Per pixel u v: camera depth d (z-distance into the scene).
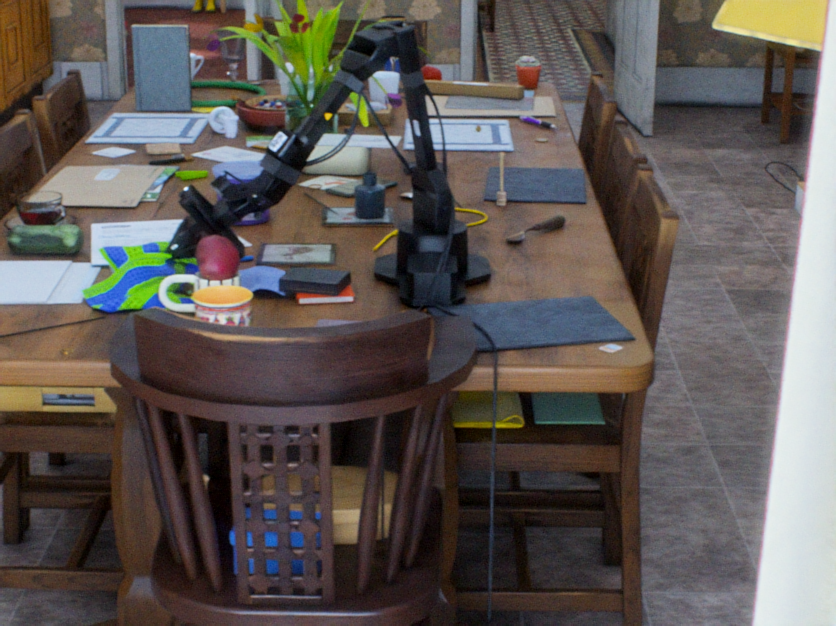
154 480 2.340
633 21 7.482
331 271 2.703
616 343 2.466
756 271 5.339
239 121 4.017
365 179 3.112
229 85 4.431
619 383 2.377
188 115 4.062
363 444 3.944
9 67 7.168
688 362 4.507
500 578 3.290
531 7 11.366
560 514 3.315
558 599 2.982
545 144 3.787
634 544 2.934
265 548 2.243
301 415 2.110
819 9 1.435
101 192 3.292
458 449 2.883
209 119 3.874
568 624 3.112
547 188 3.362
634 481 2.892
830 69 1.264
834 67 1.266
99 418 2.957
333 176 3.468
